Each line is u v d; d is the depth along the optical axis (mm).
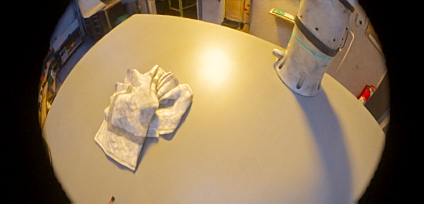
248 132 279
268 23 1236
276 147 260
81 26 2267
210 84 342
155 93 286
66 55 1912
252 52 409
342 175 196
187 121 292
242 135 276
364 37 518
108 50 454
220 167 243
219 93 328
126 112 242
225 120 294
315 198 183
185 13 2364
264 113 302
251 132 279
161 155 252
